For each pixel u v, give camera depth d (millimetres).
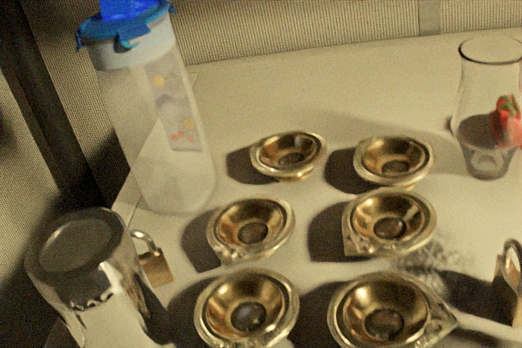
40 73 771
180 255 450
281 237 407
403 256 397
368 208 420
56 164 934
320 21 746
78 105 883
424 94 591
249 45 782
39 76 771
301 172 476
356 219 409
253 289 377
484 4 695
